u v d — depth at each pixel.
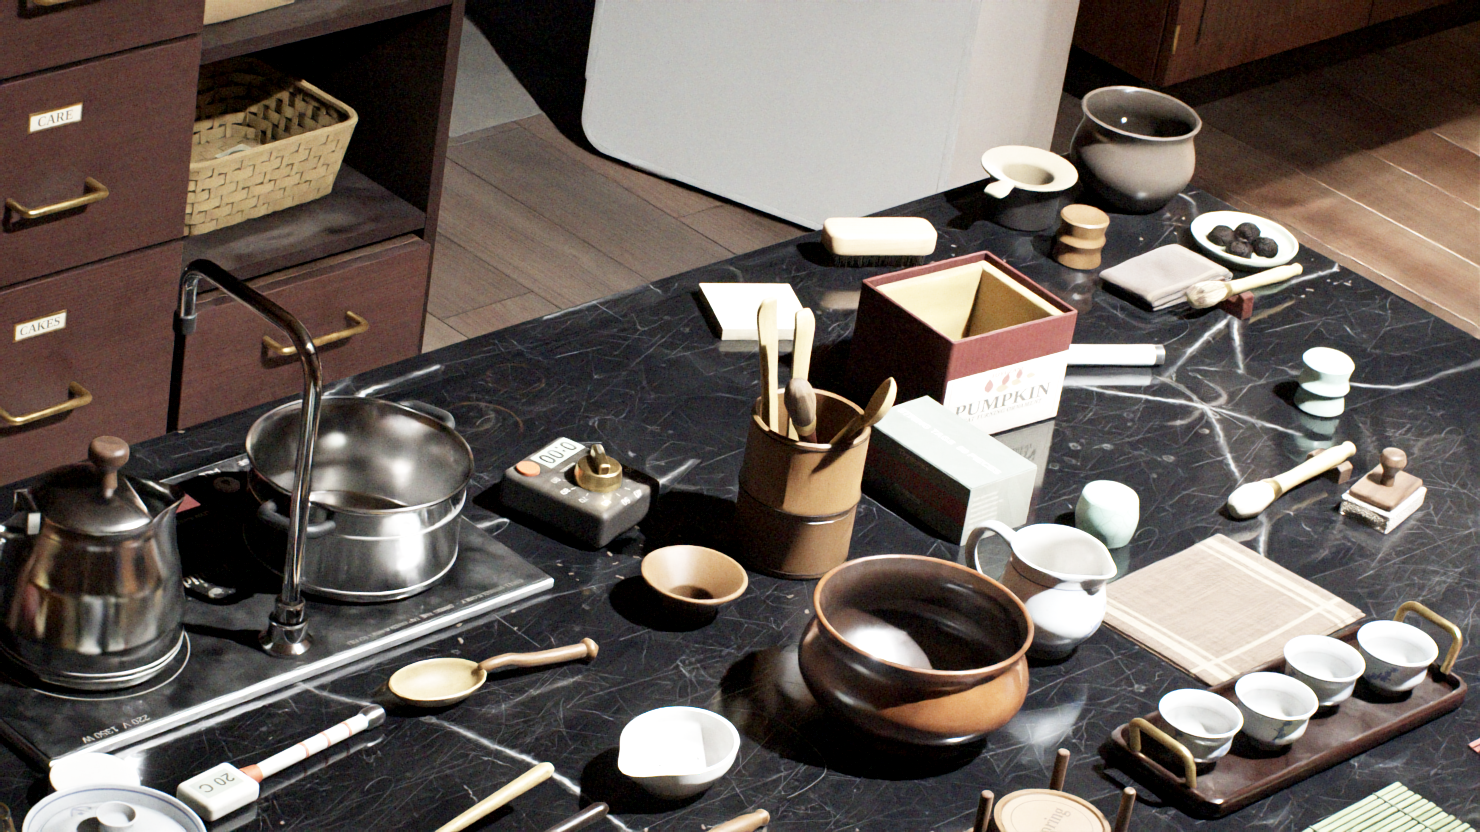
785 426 3.006
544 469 3.001
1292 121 5.937
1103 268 3.498
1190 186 3.668
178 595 2.727
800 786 2.750
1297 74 6.081
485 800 2.634
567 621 2.888
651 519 3.027
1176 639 2.978
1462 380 3.413
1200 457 3.230
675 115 5.403
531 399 3.158
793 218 5.378
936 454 3.069
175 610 2.724
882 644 2.878
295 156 4.570
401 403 2.955
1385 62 6.181
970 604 2.859
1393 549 3.146
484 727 2.757
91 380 4.370
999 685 2.768
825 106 5.290
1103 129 3.556
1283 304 3.488
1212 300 3.426
